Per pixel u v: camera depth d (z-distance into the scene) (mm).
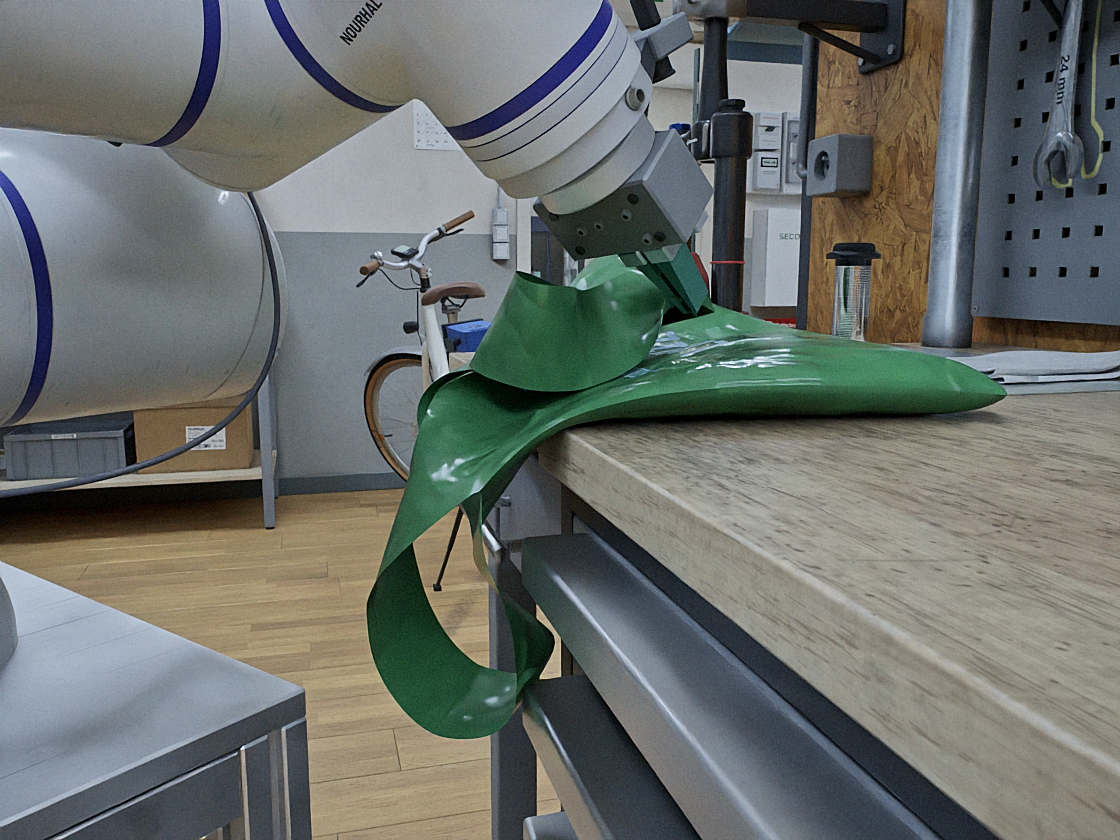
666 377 454
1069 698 165
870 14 1150
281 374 3965
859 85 1231
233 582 2906
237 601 2738
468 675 519
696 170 477
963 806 178
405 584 507
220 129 428
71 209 522
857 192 1217
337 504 3887
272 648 2396
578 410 439
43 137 531
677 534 311
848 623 213
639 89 431
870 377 463
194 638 2461
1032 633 195
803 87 1346
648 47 492
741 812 223
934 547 256
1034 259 926
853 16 1144
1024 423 469
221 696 465
